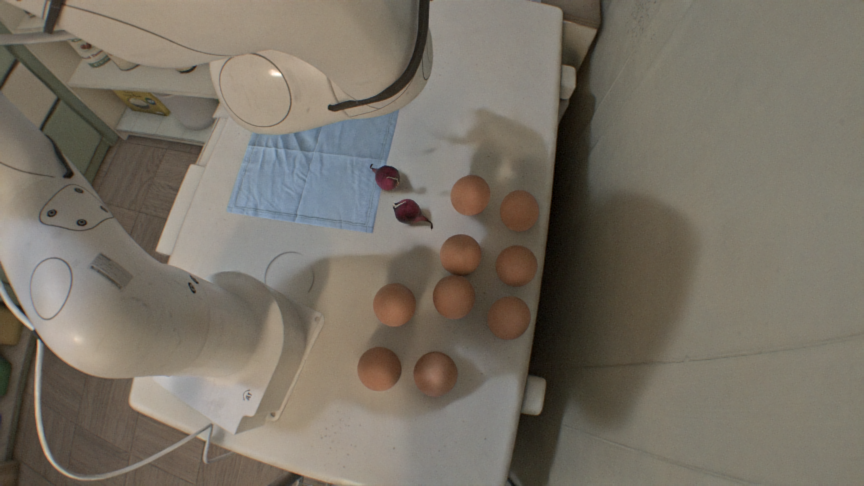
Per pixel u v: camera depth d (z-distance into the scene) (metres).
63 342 0.148
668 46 0.389
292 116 0.198
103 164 1.519
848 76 0.147
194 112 1.352
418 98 0.523
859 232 0.138
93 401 1.191
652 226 0.382
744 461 0.181
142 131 1.460
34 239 0.156
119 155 1.534
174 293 0.211
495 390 0.407
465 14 0.580
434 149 0.498
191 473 1.140
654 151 0.403
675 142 0.357
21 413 1.138
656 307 0.342
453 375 0.369
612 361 0.408
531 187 0.484
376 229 0.462
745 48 0.248
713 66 0.296
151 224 1.431
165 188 1.483
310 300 0.434
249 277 0.364
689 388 0.261
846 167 0.150
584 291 0.550
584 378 0.473
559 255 0.720
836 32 0.154
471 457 0.384
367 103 0.185
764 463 0.165
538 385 0.428
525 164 0.494
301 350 0.401
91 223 0.179
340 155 0.491
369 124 0.507
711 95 0.297
